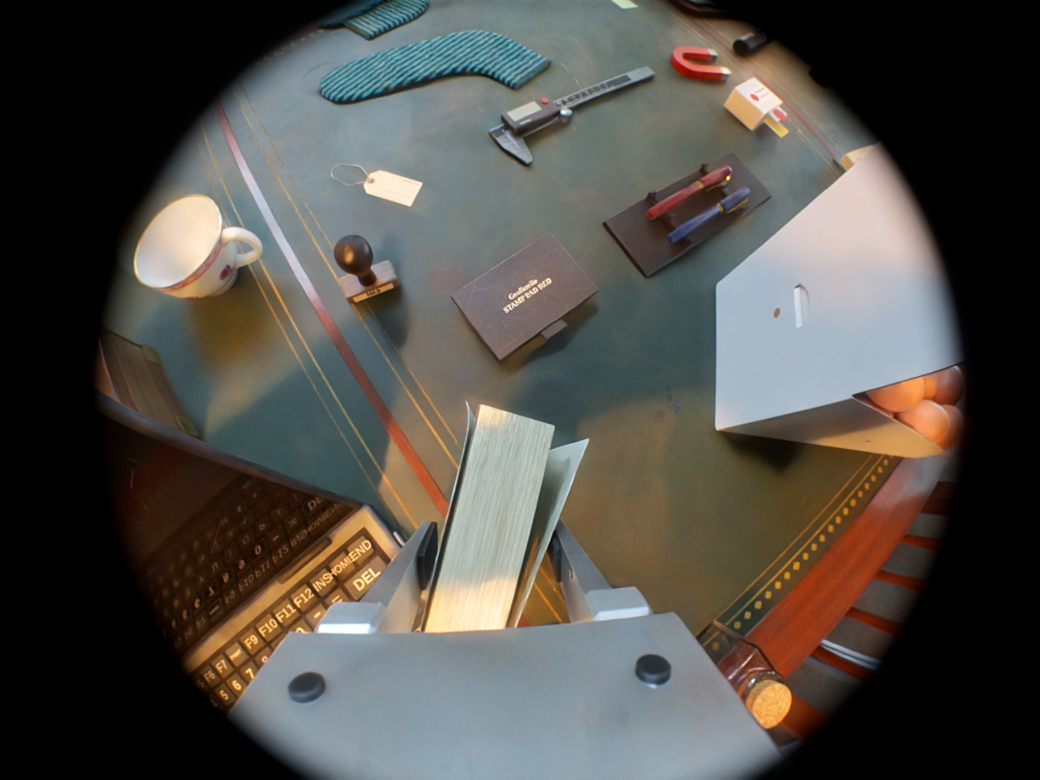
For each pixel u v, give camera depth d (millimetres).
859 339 200
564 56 421
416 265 346
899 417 315
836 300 220
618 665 63
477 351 336
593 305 357
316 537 261
